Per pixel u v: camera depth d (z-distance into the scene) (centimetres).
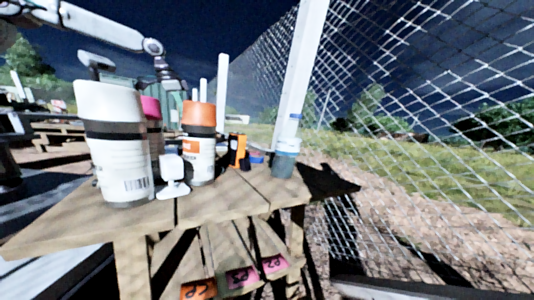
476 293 44.0
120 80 567.6
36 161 196.0
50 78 2771.7
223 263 57.8
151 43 40.2
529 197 247.9
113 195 22.9
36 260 55.9
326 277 82.6
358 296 67.6
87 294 54.2
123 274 37.3
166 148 54.5
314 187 41.1
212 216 25.3
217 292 47.7
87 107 18.1
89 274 60.6
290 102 101.6
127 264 37.4
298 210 62.0
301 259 65.2
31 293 46.3
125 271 37.4
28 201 44.2
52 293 50.2
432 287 52.0
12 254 16.4
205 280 51.0
